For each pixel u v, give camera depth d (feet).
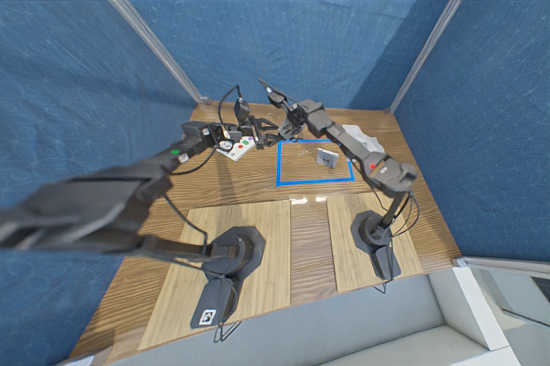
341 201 2.339
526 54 1.590
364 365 2.931
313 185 2.453
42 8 1.367
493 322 3.164
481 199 2.015
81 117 1.454
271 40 2.269
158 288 1.590
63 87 1.387
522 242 1.683
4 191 1.127
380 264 1.838
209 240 1.801
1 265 1.111
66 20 1.468
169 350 2.924
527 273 1.587
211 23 2.051
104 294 1.522
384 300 3.837
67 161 1.357
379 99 3.489
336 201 2.325
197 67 2.452
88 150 1.469
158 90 2.155
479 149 2.001
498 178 1.831
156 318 1.456
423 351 3.075
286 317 3.368
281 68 2.611
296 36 2.268
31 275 1.197
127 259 1.661
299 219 2.150
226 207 2.007
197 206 2.008
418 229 2.402
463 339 3.276
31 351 1.210
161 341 1.400
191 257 1.015
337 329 3.421
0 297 1.111
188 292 1.565
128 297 1.535
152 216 1.876
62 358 1.325
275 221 2.027
